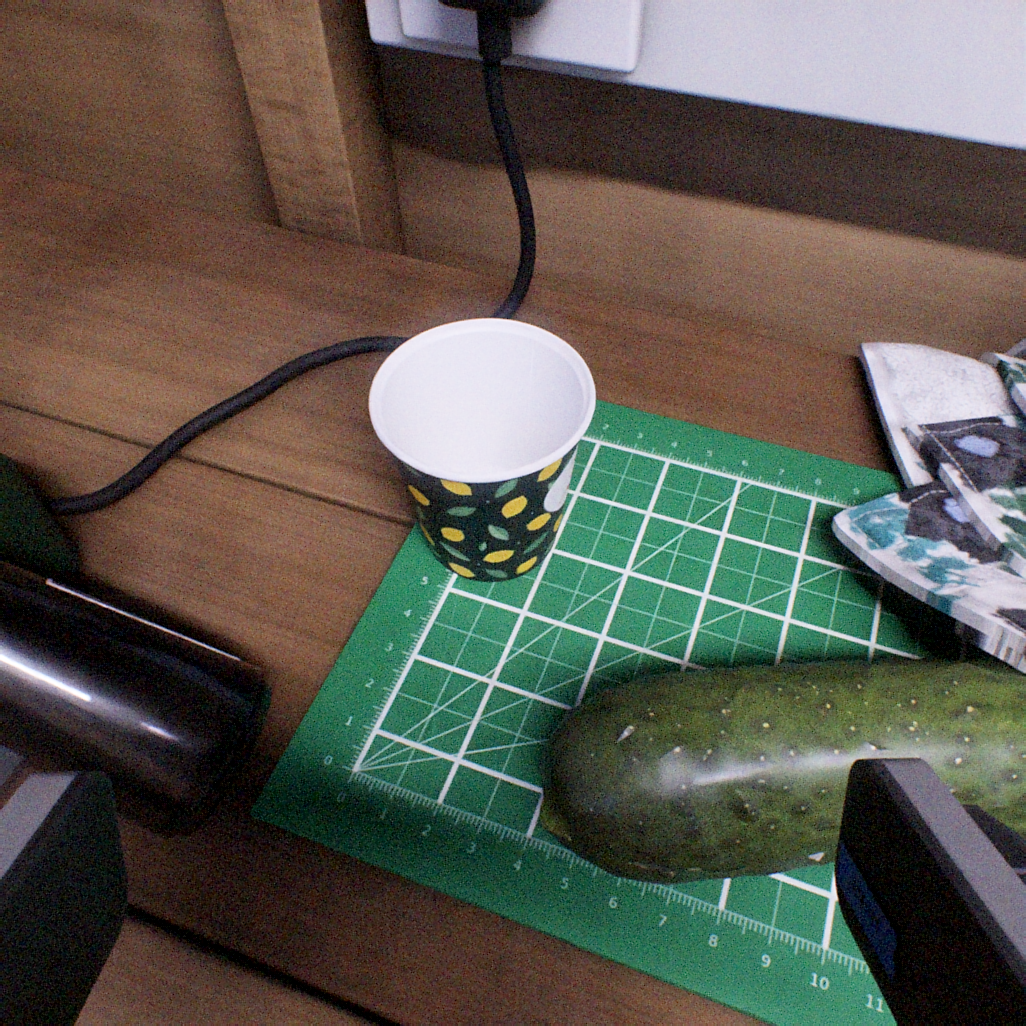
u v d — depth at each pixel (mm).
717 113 338
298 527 297
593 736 199
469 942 216
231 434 324
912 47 258
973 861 83
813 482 300
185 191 472
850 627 265
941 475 284
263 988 211
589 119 359
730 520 291
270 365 346
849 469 304
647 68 290
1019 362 323
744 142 343
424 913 221
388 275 381
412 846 227
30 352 353
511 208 405
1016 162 313
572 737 203
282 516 300
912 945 88
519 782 237
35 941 82
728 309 405
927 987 85
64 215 412
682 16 274
